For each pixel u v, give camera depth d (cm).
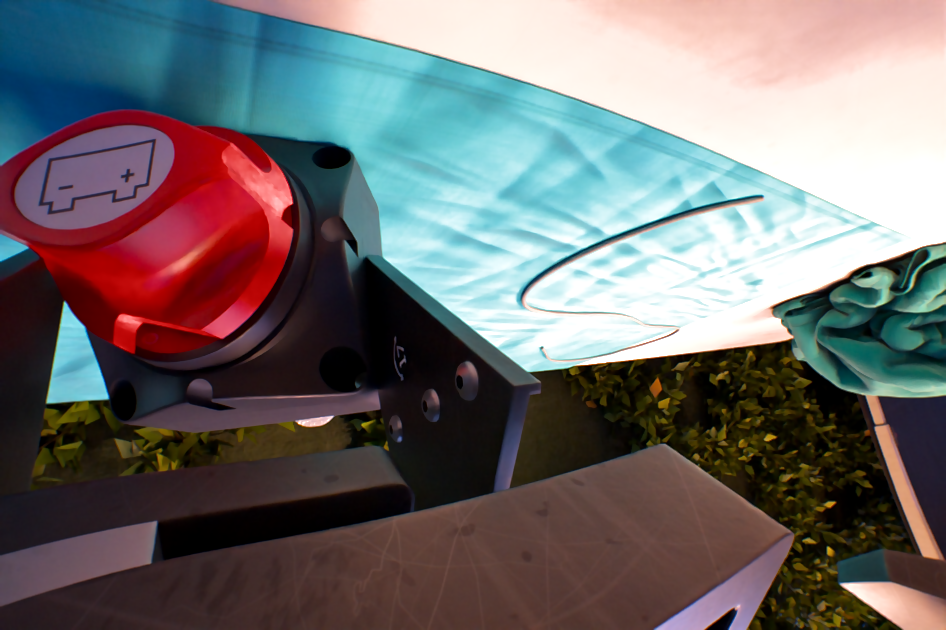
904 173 20.0
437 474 8.1
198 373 8.8
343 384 11.5
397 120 11.7
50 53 7.6
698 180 17.7
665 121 13.7
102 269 6.6
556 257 23.6
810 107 13.7
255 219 7.8
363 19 8.6
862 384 47.8
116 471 57.3
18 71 7.9
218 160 6.7
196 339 8.5
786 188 19.6
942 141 17.4
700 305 42.5
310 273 9.5
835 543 144.1
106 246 6.1
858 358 44.3
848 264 37.8
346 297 9.8
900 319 41.5
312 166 11.3
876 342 45.6
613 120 13.2
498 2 8.7
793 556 124.2
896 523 173.0
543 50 10.2
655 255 25.9
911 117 15.1
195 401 8.8
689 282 33.3
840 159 17.6
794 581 126.3
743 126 14.4
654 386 98.2
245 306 8.1
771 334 85.6
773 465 123.7
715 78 11.9
